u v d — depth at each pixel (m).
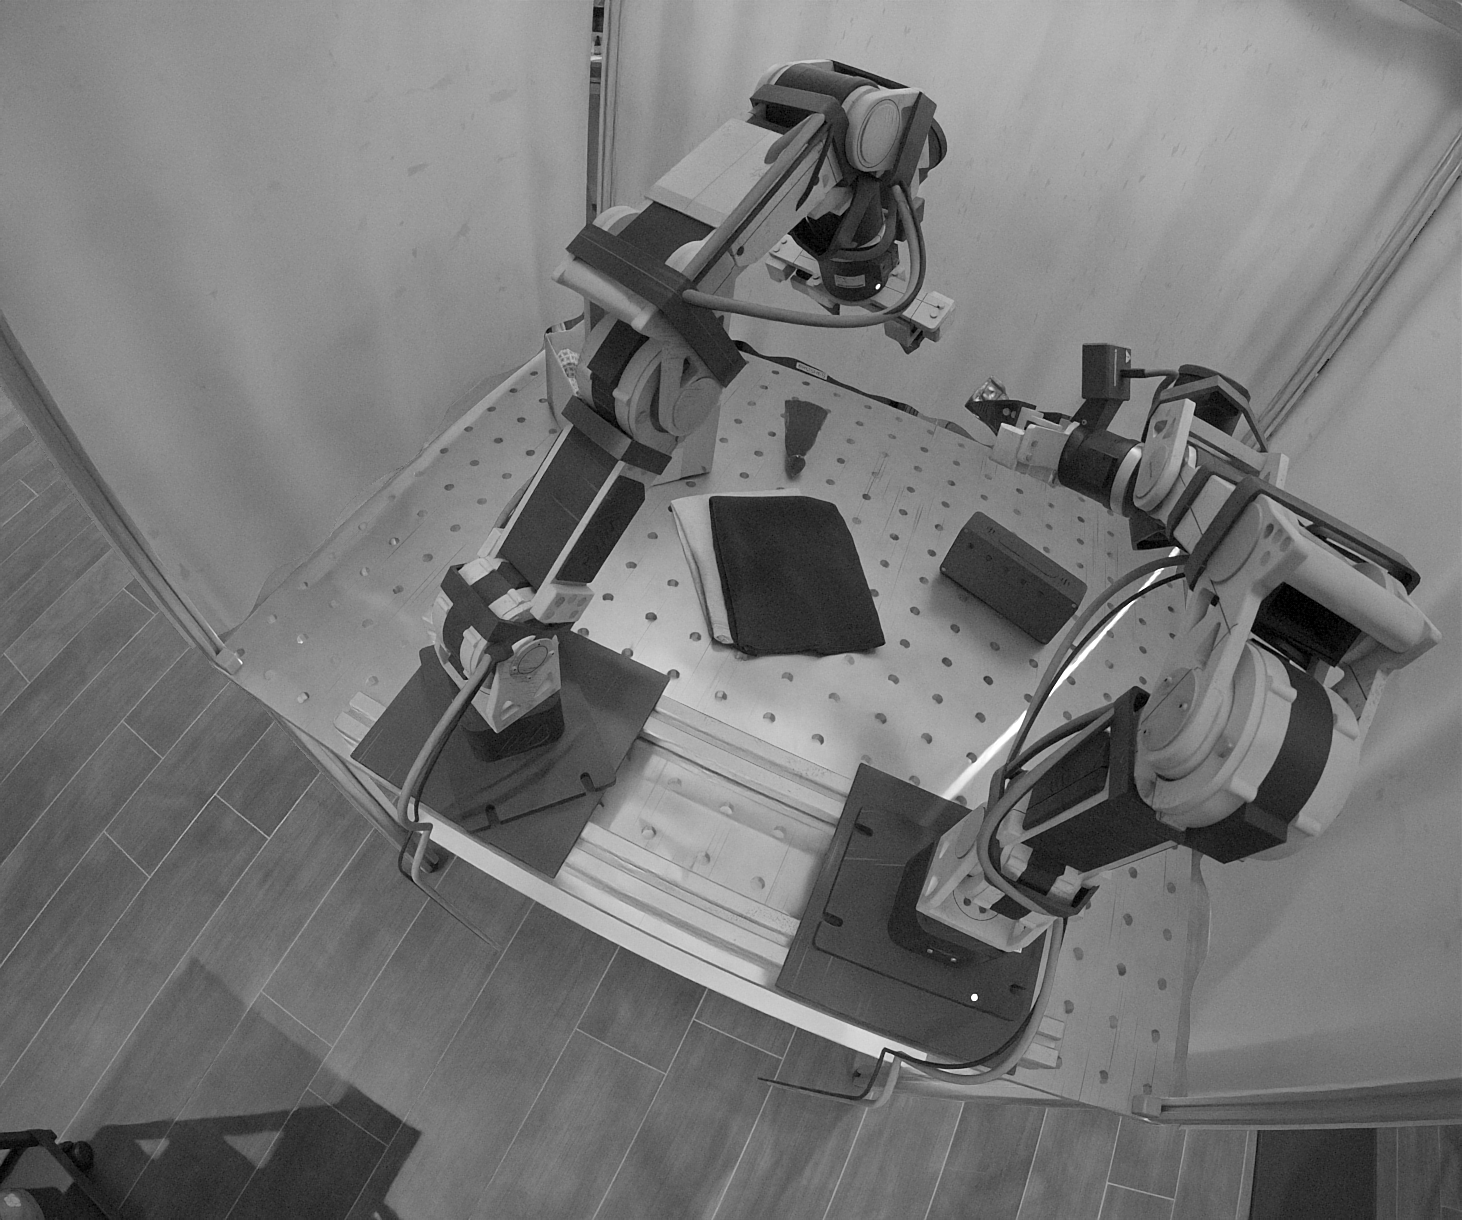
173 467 0.474
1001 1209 0.934
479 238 0.730
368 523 0.712
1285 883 0.461
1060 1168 0.981
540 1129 0.969
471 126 0.614
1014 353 0.834
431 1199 0.862
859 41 0.631
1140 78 0.522
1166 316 0.706
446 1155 0.914
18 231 0.270
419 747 0.516
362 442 0.702
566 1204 0.895
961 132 0.657
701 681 0.644
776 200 0.317
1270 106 0.478
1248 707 0.189
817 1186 0.956
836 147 0.318
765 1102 1.045
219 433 0.509
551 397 0.844
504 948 1.160
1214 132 0.522
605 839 0.499
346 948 1.104
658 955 0.991
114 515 0.409
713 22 0.663
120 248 0.348
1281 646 0.245
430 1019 1.056
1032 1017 0.325
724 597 0.691
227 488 0.550
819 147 0.313
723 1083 1.060
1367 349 0.545
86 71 0.257
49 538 1.559
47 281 0.304
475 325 0.821
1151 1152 0.994
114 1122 0.799
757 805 0.574
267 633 0.608
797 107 0.305
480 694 0.472
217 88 0.351
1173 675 0.232
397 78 0.502
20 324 0.298
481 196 0.689
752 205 0.293
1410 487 0.444
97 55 0.256
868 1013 0.434
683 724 0.576
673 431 0.385
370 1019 1.034
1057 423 0.503
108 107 0.282
